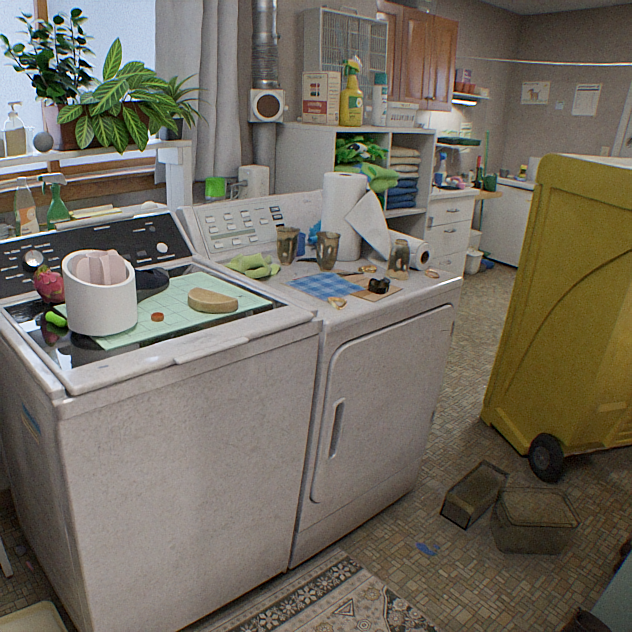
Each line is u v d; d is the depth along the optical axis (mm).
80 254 1115
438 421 2426
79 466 1036
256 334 1141
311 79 2010
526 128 4466
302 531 1613
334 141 1969
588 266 1649
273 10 1895
